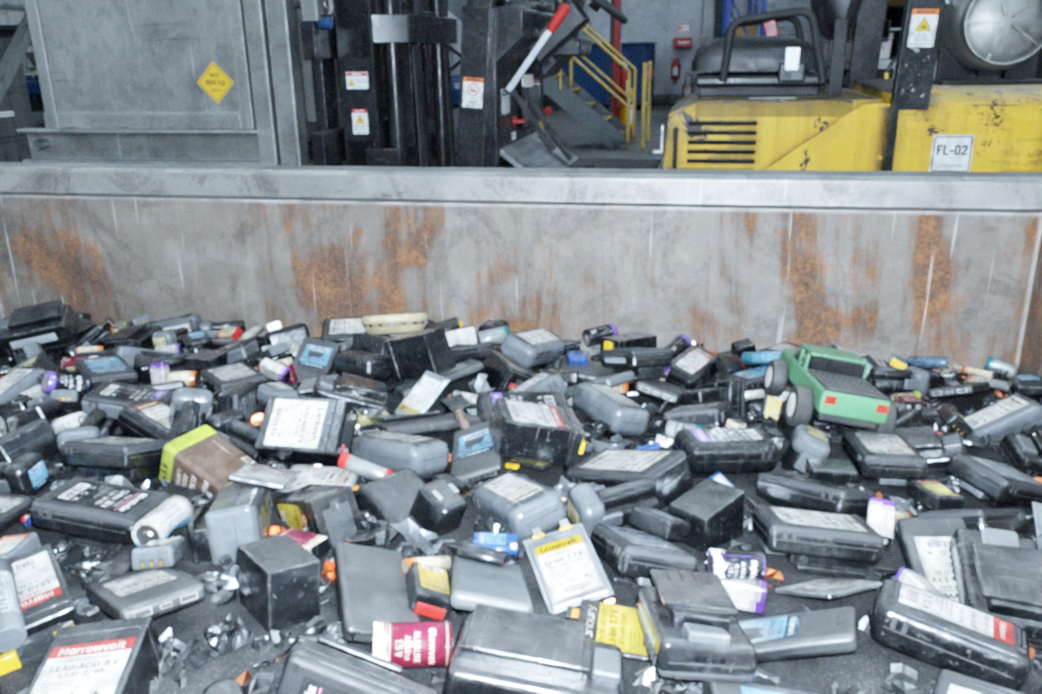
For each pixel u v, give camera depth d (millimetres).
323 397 1290
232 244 1817
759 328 1654
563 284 1704
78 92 3428
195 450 1040
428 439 1048
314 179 1724
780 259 1606
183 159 3451
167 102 3367
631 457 1049
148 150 3469
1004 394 1492
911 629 732
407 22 3258
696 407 1214
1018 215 1504
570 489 933
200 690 663
